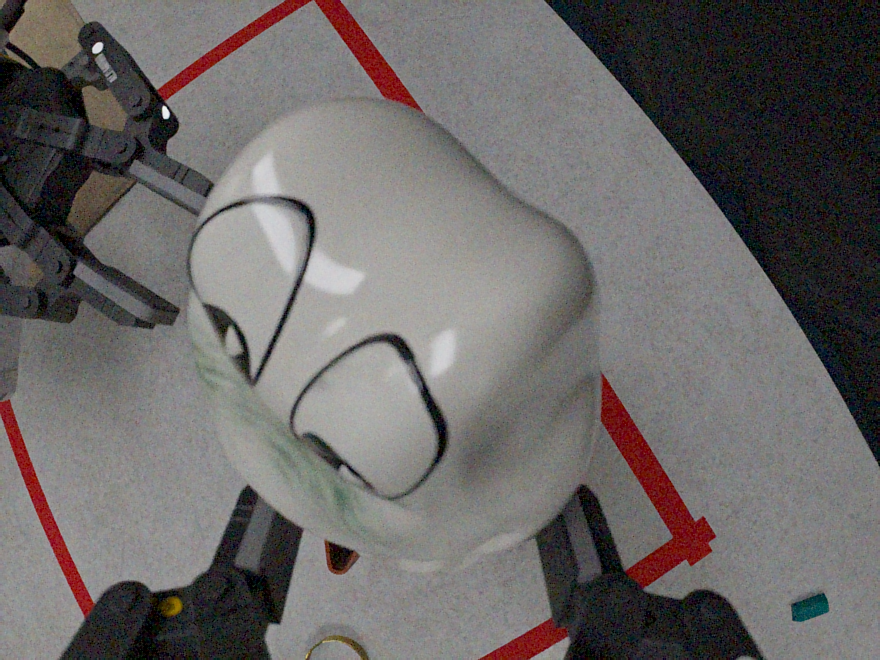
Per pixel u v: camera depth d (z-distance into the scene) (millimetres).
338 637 418
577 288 79
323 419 75
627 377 432
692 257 441
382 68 500
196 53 531
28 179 163
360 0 517
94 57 167
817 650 374
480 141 477
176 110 521
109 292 160
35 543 466
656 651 88
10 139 164
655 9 368
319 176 77
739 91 338
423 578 425
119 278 167
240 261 77
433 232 80
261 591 98
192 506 454
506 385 71
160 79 531
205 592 86
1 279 173
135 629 77
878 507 388
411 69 497
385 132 84
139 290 169
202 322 103
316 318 78
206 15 539
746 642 80
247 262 77
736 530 402
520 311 69
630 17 413
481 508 92
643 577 405
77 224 511
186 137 514
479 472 85
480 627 413
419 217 82
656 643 87
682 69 379
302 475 96
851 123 269
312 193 77
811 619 380
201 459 460
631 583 94
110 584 451
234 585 90
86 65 168
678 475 415
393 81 496
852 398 609
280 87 510
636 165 459
